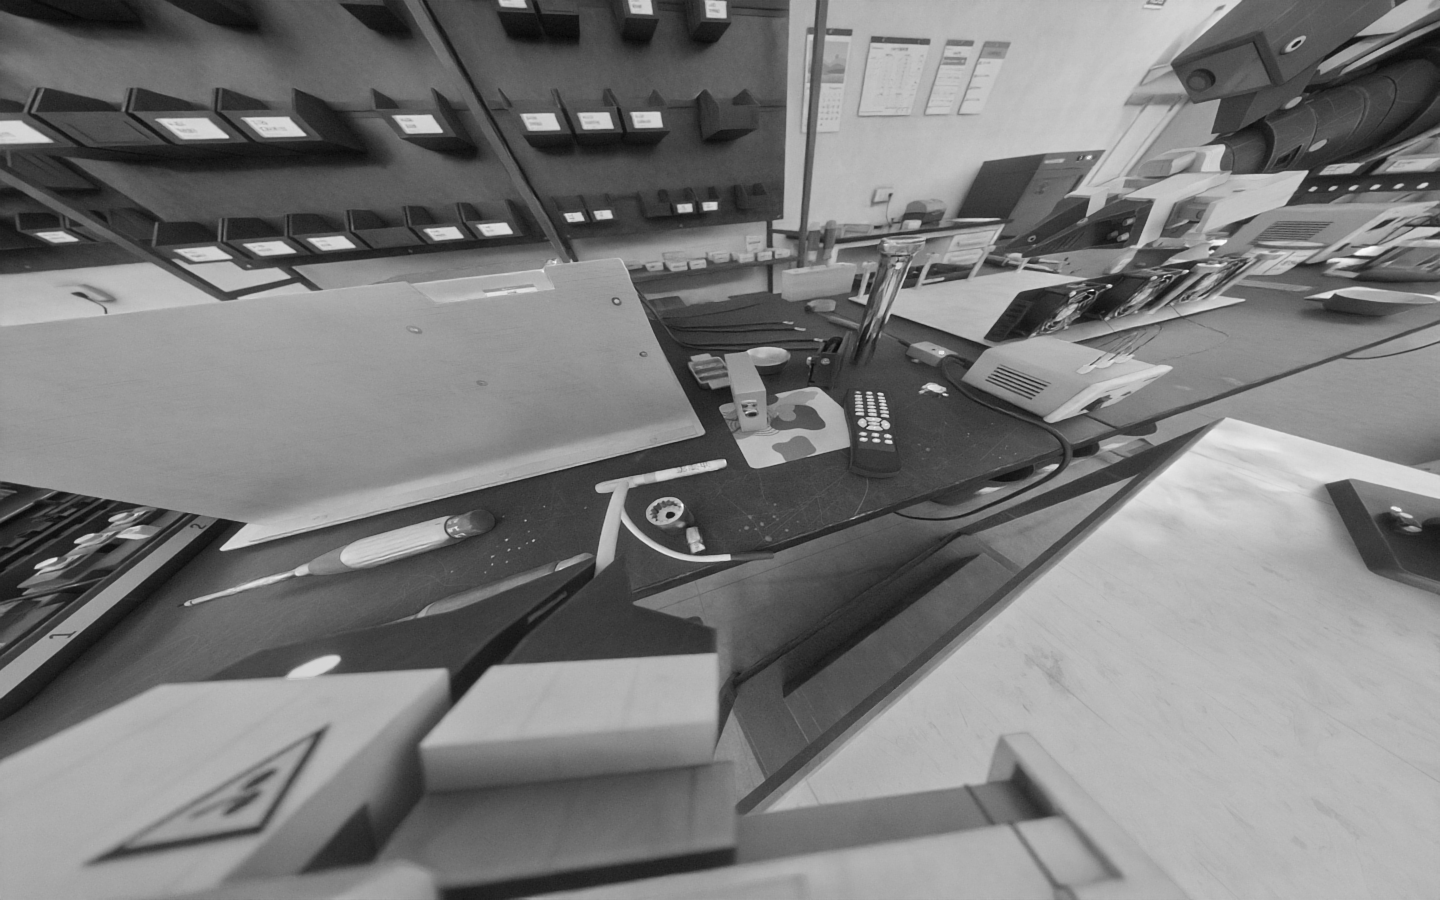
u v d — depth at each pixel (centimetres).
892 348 51.3
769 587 85.9
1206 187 19.0
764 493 27.8
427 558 24.6
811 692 51.3
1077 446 32.9
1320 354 41.1
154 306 151.5
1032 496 104.8
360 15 90.4
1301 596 20.6
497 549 24.9
